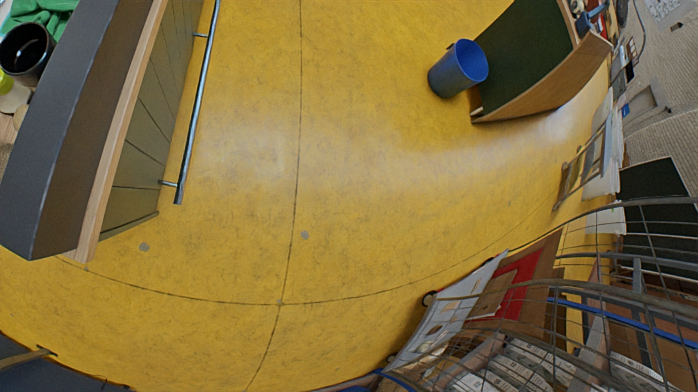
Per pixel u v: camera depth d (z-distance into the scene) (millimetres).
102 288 727
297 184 1067
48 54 319
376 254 815
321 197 1023
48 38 327
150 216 812
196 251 882
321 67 1439
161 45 730
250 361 467
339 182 1061
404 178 1038
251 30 1580
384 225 904
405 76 1393
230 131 1225
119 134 379
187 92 1342
